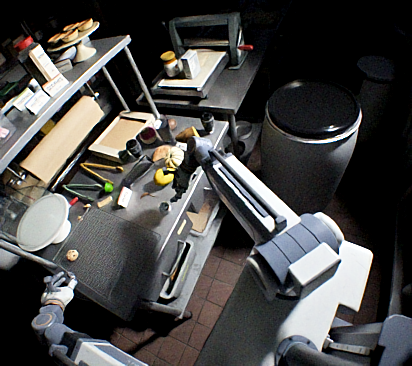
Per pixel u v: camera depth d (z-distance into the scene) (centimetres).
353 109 96.6
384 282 136.7
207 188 110.2
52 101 73.3
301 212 144.2
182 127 121.0
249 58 145.9
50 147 77.3
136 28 302.4
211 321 148.0
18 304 181.8
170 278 144.7
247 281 54.2
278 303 50.1
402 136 179.4
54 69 78.2
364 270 49.6
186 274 141.2
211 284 161.2
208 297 156.7
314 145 97.5
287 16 190.1
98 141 124.3
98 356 38.8
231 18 120.5
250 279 54.3
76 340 42.9
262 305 50.6
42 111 71.1
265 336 47.1
